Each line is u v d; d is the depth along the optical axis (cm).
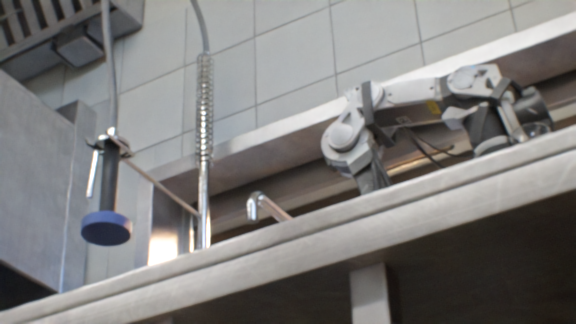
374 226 98.6
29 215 208.4
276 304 106.7
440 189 96.8
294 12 228.5
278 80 220.4
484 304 109.2
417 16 208.6
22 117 216.6
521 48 189.9
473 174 95.5
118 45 257.6
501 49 192.3
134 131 237.5
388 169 217.6
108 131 174.6
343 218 101.1
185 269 108.9
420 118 147.0
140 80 245.7
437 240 96.1
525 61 193.3
